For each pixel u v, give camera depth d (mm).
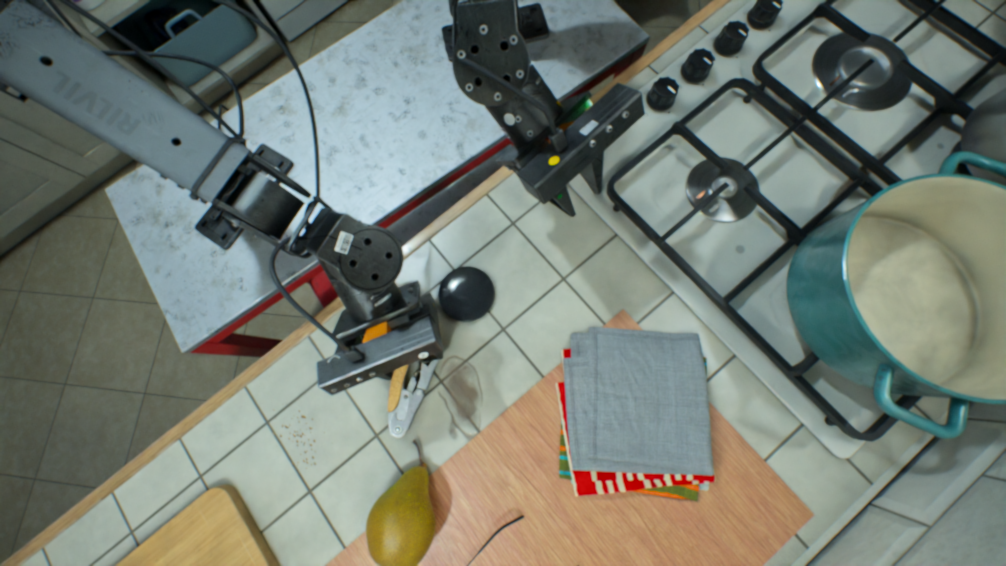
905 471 465
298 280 689
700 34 632
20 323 1600
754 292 528
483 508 498
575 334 537
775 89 571
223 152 354
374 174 700
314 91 750
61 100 308
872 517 446
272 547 508
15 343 1582
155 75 1616
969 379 422
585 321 543
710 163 571
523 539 487
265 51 1751
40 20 295
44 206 1593
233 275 677
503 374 535
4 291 1639
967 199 419
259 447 538
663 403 494
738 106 591
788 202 552
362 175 702
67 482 1441
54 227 1691
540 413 519
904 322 462
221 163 355
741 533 471
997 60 549
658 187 571
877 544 416
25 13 290
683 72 600
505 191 596
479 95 322
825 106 580
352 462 524
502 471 506
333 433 534
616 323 538
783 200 553
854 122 571
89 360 1542
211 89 1724
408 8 778
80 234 1673
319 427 538
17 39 291
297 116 740
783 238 541
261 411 548
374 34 770
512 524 492
